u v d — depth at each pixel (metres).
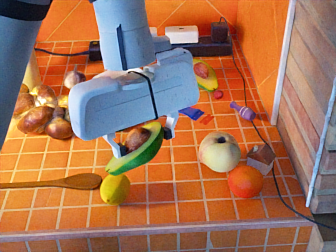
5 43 0.294
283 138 0.957
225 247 0.819
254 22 1.125
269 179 0.870
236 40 1.340
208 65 1.148
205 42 1.240
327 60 0.702
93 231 0.776
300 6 0.807
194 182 0.867
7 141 0.976
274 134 0.980
